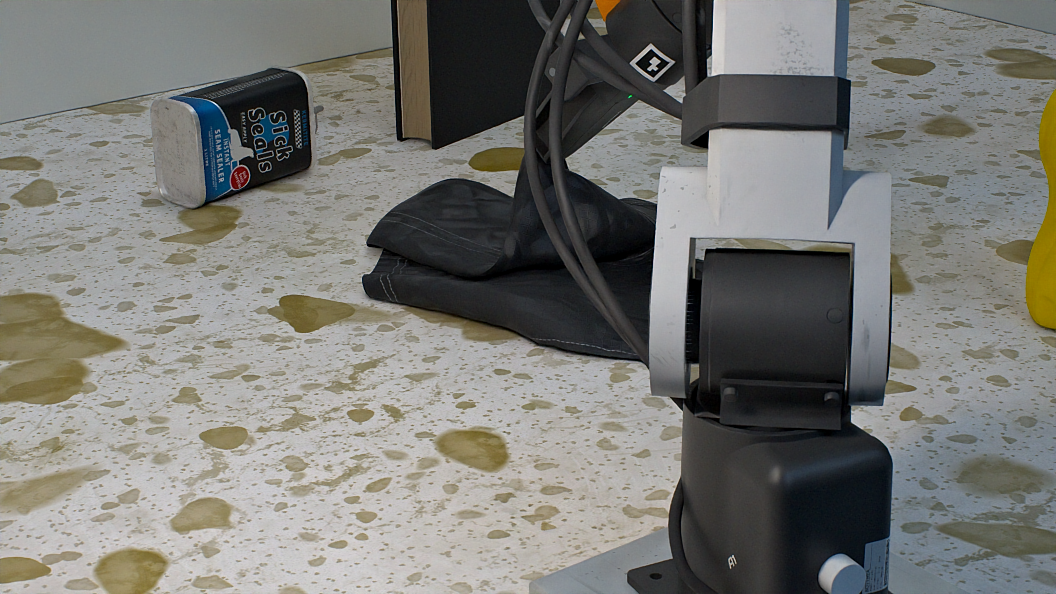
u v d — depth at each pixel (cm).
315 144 136.4
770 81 73.4
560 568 84.7
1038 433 96.5
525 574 84.2
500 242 120.3
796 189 73.7
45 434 98.1
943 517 88.5
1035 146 140.9
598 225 116.2
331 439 97.0
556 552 86.0
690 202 74.7
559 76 82.6
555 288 111.0
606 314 81.8
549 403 100.7
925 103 151.7
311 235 125.3
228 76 161.2
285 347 108.1
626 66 80.5
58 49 151.2
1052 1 170.8
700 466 75.9
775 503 72.4
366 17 168.0
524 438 96.8
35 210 130.7
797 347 72.8
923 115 148.6
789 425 74.2
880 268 72.8
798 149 73.6
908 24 175.7
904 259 119.6
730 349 73.2
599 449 95.6
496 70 146.0
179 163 130.3
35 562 85.8
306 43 165.0
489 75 145.4
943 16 178.4
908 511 89.1
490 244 120.1
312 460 94.9
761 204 73.9
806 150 73.6
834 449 73.5
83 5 151.4
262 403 101.2
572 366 105.1
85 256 122.2
